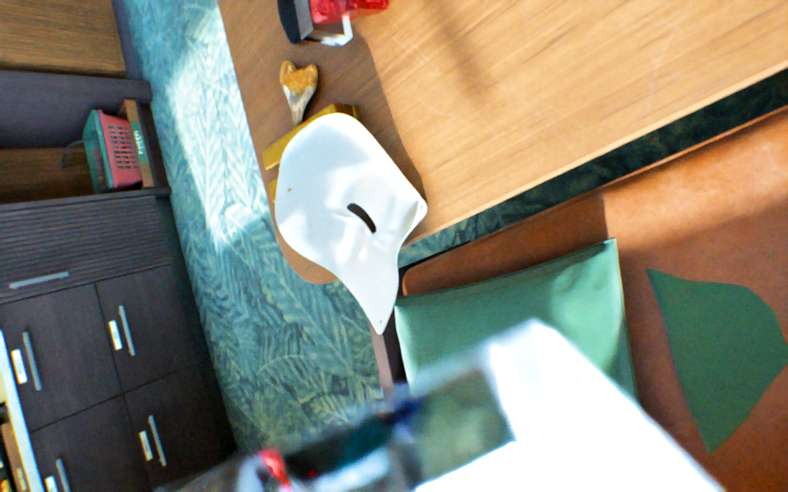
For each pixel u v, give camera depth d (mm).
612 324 500
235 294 1976
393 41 379
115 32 2148
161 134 2215
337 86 427
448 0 341
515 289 565
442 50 351
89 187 2311
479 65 334
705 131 815
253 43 498
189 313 2205
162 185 2213
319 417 1729
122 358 1847
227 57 1746
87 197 1880
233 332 2043
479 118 342
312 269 492
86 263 1821
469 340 589
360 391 1554
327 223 423
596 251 518
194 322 2215
